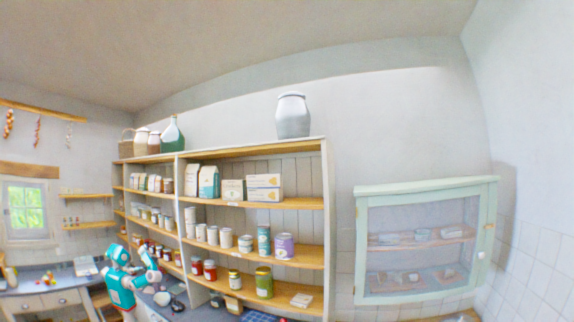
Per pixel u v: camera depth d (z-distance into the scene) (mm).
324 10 864
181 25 870
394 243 671
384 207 964
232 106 1437
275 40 1130
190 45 1071
